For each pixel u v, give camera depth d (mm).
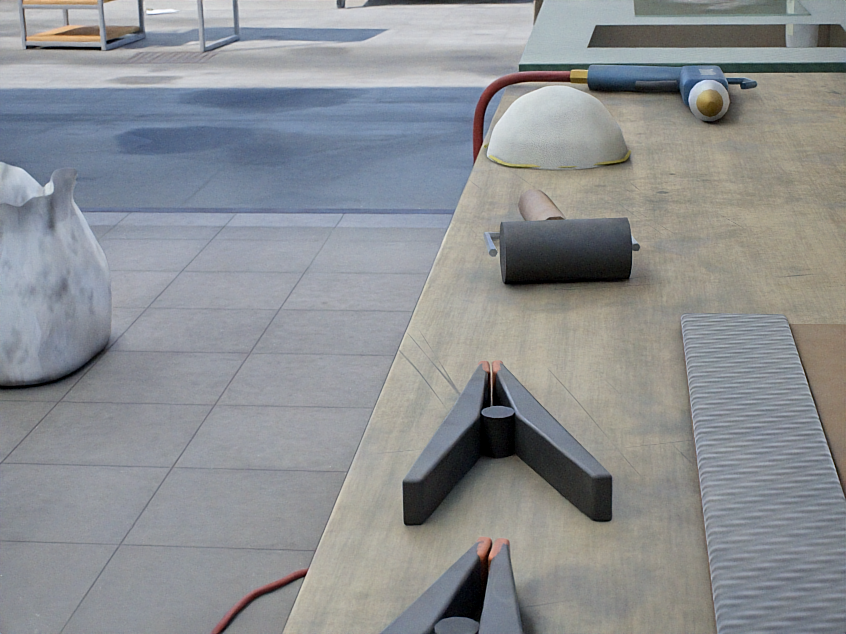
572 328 944
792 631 570
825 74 1800
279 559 2612
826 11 2821
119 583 2543
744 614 583
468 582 596
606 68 1718
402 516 698
